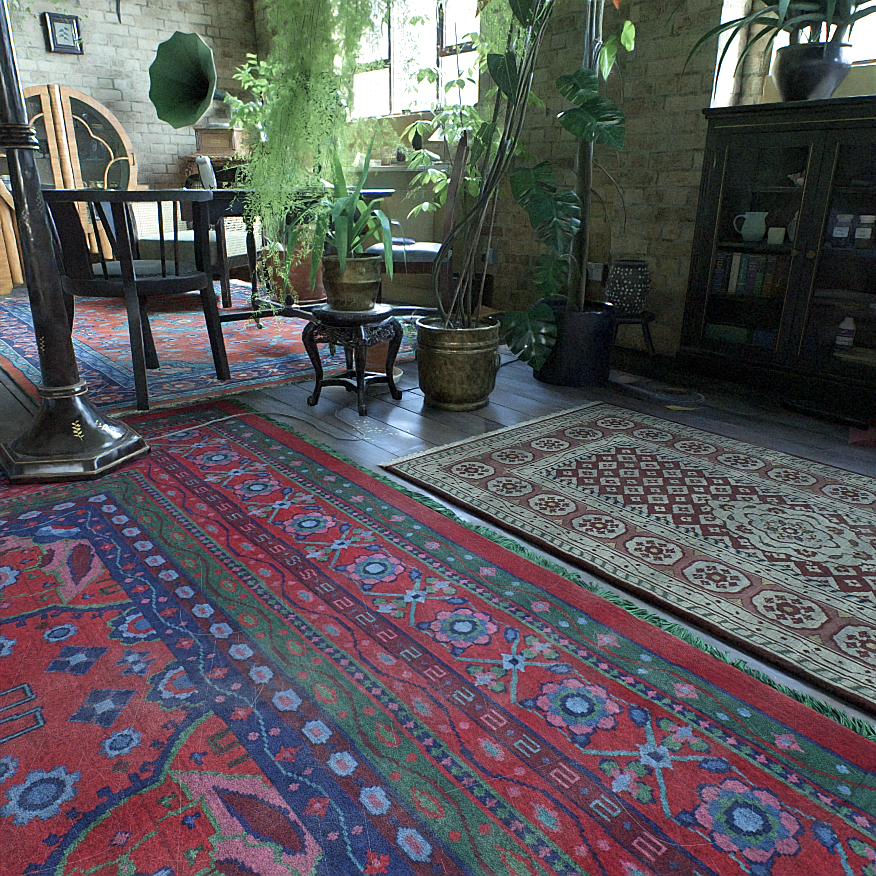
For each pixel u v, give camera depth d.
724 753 0.991
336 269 2.324
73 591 1.373
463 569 1.460
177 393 2.664
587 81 2.368
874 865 0.829
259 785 0.933
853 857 0.838
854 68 2.676
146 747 0.995
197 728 1.030
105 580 1.412
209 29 5.700
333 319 2.347
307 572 1.447
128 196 2.274
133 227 4.480
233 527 1.634
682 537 1.597
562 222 2.590
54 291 1.850
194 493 1.811
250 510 1.720
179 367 3.041
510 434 2.248
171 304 4.598
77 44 4.680
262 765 0.966
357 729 1.031
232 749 0.992
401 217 4.625
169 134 5.721
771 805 0.909
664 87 3.047
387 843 0.853
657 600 1.354
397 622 1.283
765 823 0.883
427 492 1.844
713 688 1.119
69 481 1.871
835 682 1.133
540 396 2.682
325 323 2.419
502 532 1.635
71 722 1.040
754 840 0.860
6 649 1.202
